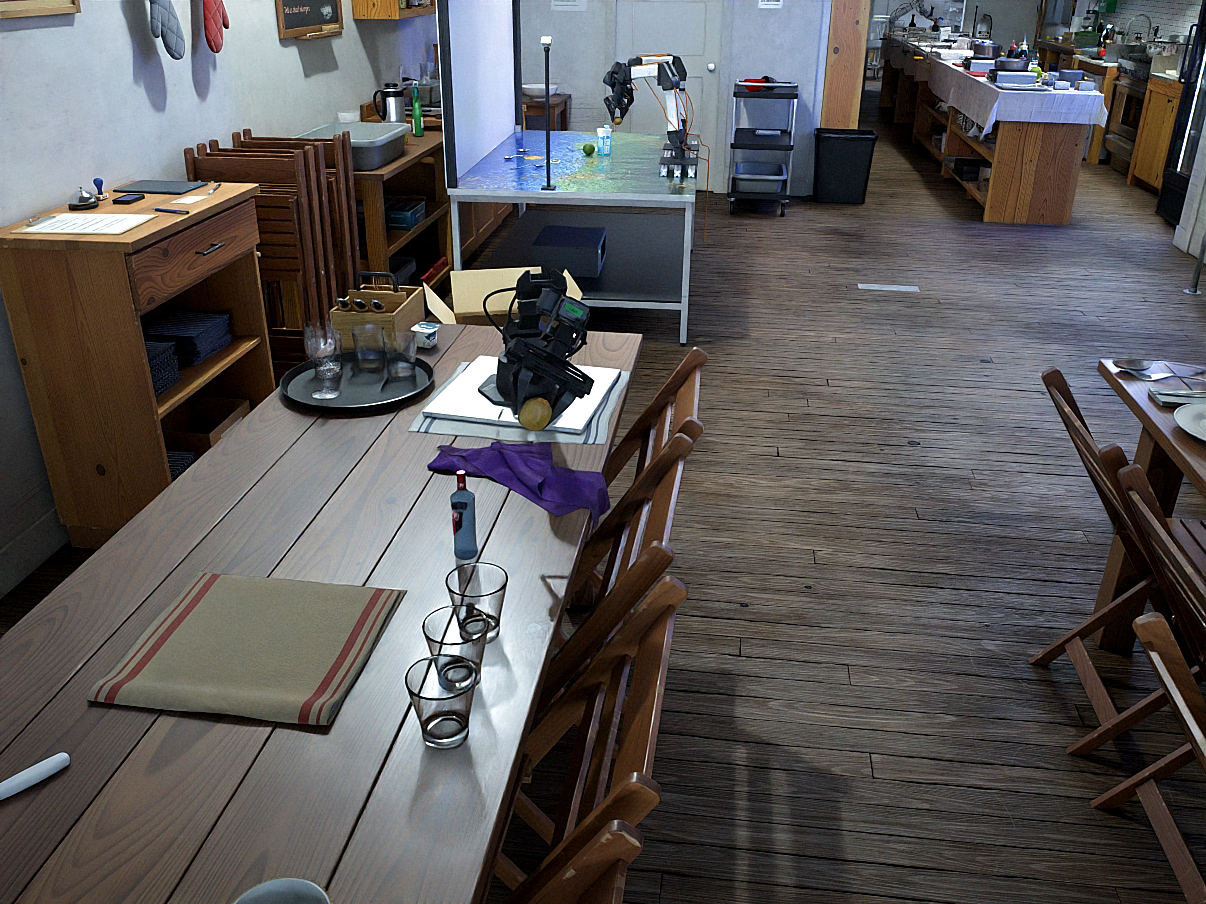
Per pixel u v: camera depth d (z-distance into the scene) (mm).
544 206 7607
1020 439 3927
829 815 2178
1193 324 5236
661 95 7883
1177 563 1695
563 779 2270
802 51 7579
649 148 5651
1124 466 1983
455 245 4733
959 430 3998
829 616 2848
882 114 12614
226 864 1106
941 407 4206
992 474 3653
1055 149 7025
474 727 1312
